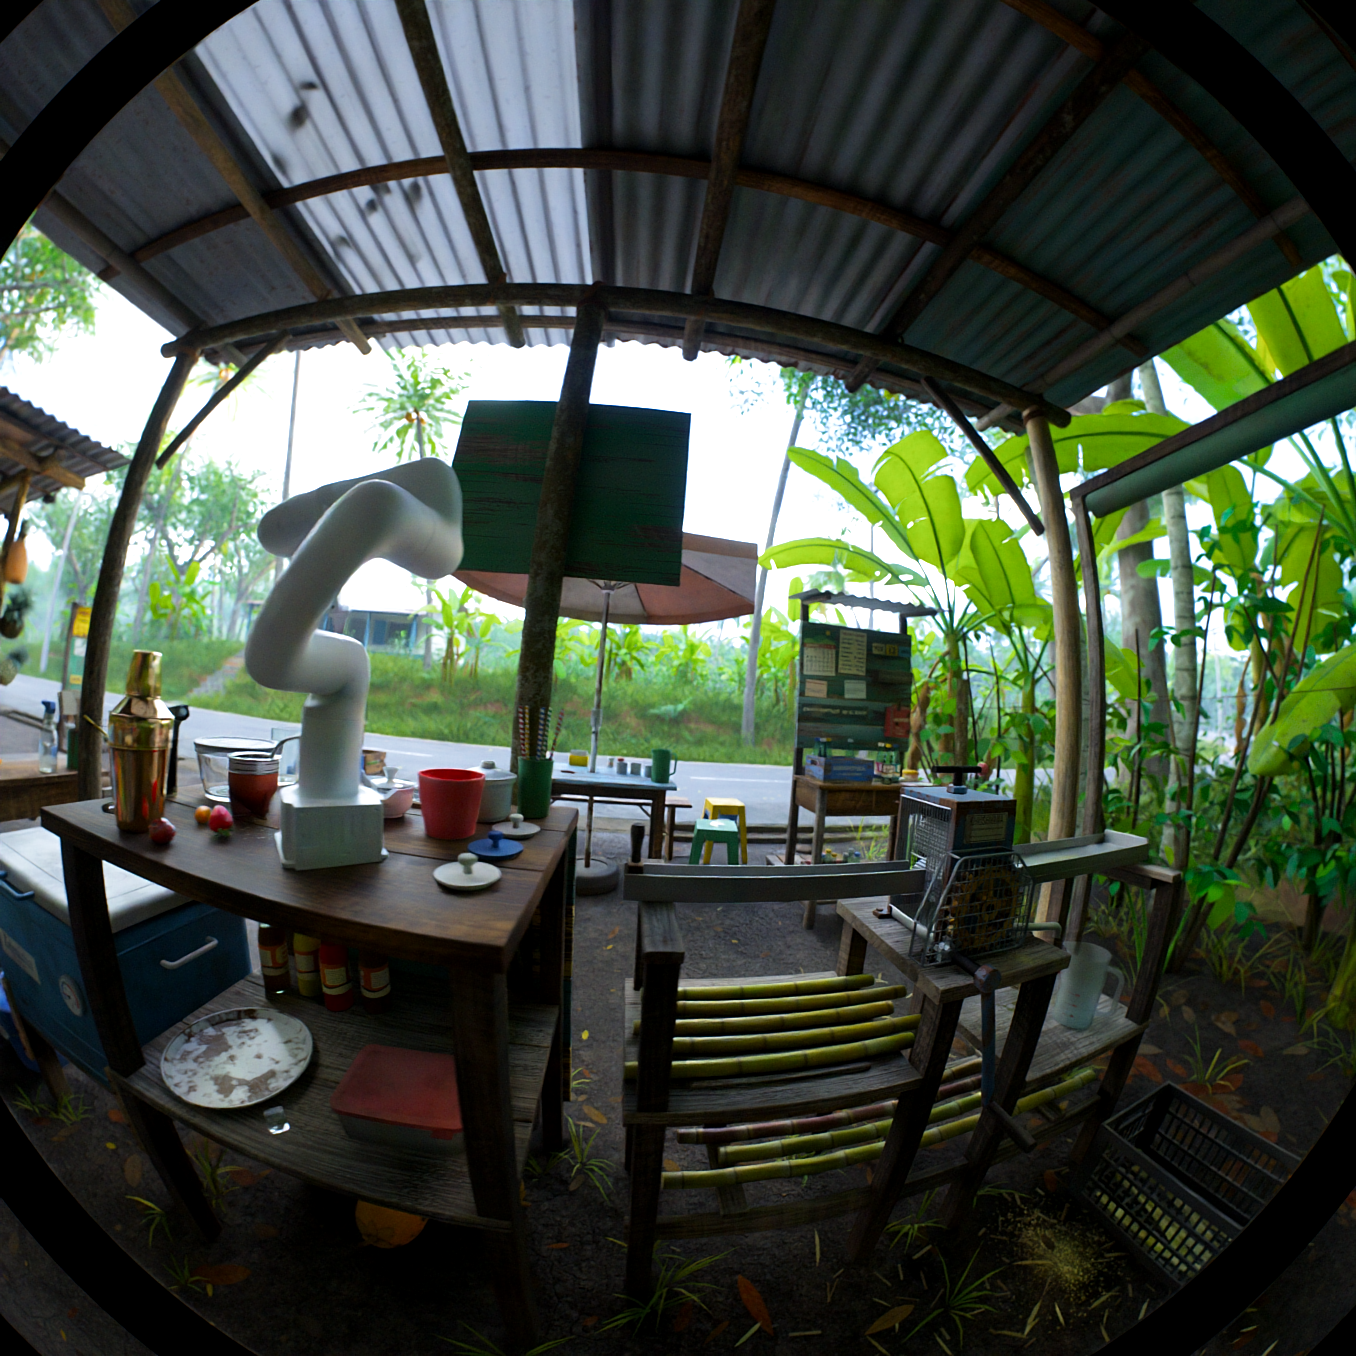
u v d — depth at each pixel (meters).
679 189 0.740
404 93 0.419
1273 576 0.911
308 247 0.757
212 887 0.298
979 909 0.577
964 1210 0.480
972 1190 0.486
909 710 2.485
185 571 14.856
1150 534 3.185
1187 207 0.348
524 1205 0.543
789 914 2.254
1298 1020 0.475
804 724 2.500
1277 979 0.692
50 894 0.309
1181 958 1.046
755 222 0.826
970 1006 0.775
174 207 0.438
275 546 0.447
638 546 1.004
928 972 0.552
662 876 0.626
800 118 0.524
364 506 0.358
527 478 0.990
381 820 0.463
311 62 0.266
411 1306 0.289
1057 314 0.853
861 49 0.346
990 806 0.633
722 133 0.545
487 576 2.788
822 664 2.539
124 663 10.230
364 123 0.462
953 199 0.633
